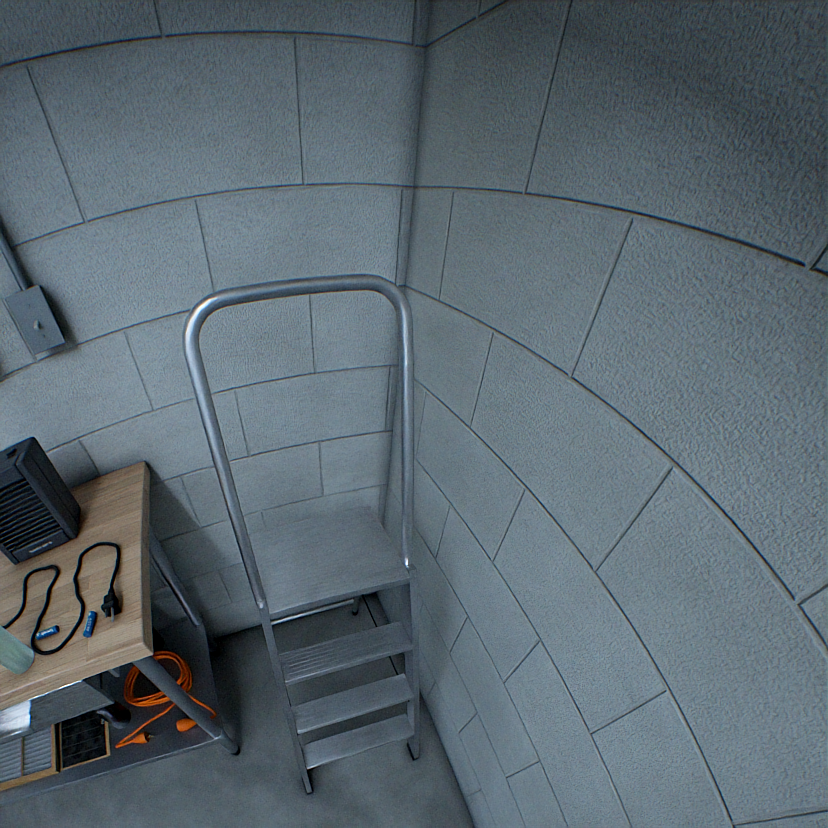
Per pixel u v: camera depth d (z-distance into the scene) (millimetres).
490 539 724
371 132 312
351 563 786
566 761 684
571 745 657
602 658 522
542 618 645
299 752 1132
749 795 306
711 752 355
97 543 671
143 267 429
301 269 518
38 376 521
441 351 599
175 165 303
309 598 749
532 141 211
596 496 427
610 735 544
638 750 486
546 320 355
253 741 1441
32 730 664
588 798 634
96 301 450
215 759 1412
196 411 747
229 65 207
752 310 156
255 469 959
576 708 618
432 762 1401
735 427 218
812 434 161
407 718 1266
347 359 734
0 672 562
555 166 212
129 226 361
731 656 306
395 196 413
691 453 273
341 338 681
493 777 1048
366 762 1405
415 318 617
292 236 455
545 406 439
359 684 1531
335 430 918
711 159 115
